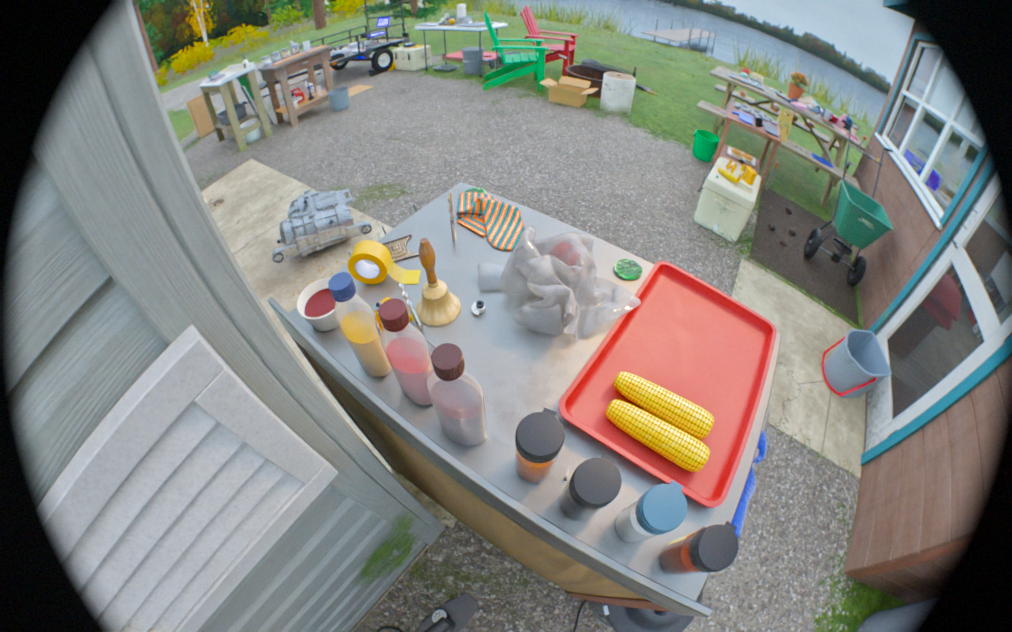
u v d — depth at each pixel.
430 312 0.648
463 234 0.813
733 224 2.172
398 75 4.668
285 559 0.448
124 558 0.172
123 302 0.165
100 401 0.158
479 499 0.541
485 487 0.431
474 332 0.650
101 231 0.127
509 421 0.550
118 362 0.168
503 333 0.650
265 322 0.281
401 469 1.109
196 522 0.252
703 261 2.128
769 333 0.637
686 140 3.309
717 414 0.548
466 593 1.064
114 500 0.165
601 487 0.372
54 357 0.122
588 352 0.628
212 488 0.268
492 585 1.095
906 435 0.986
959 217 0.903
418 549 1.051
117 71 0.092
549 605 1.049
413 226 0.832
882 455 1.119
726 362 0.610
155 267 0.172
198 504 0.254
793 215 2.593
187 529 0.243
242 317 0.257
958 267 0.901
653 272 0.715
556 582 0.967
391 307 0.432
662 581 0.396
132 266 0.155
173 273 0.187
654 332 0.651
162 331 0.192
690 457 0.464
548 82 3.712
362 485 0.553
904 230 1.512
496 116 3.417
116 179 0.124
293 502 0.376
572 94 3.583
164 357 0.194
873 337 1.456
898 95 1.717
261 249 2.172
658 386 0.541
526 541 0.598
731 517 0.443
